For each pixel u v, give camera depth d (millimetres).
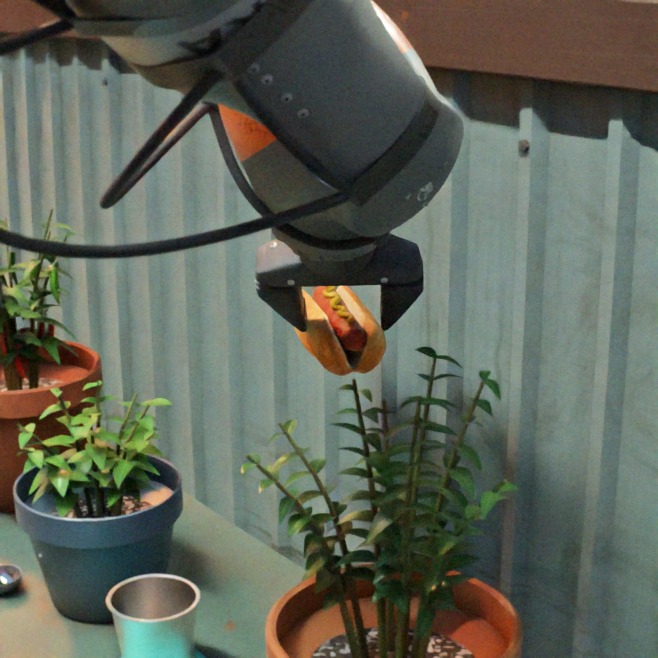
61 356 1360
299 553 1295
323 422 1195
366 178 651
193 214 1348
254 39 542
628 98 841
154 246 585
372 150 643
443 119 684
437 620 856
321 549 782
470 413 757
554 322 945
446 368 1037
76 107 1523
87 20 516
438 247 1038
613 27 814
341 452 1200
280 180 708
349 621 786
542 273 945
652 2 785
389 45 627
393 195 684
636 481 902
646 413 885
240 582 1126
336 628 847
